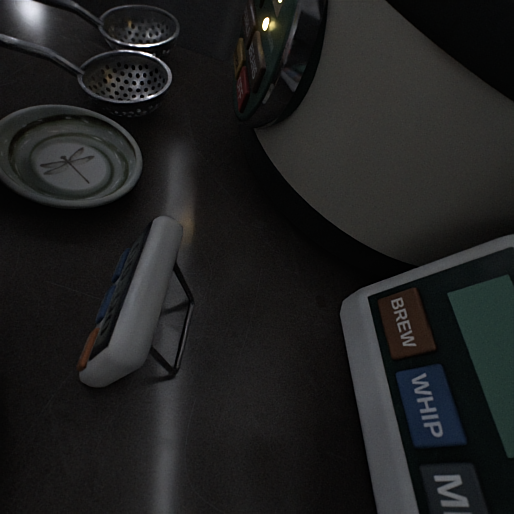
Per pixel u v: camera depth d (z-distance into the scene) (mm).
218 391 222
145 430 197
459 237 248
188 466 196
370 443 189
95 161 267
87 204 230
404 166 214
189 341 232
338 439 235
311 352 261
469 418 157
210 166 321
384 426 182
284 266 293
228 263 274
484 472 147
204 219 287
